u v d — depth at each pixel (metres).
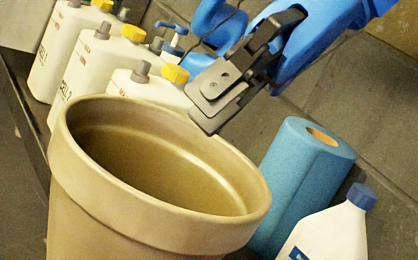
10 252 0.627
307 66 0.477
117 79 0.786
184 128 0.688
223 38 1.064
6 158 0.816
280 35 0.424
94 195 0.471
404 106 0.903
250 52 0.397
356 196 0.670
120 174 0.683
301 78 1.101
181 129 0.689
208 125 0.474
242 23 1.059
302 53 0.407
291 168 0.863
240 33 1.061
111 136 0.661
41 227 0.702
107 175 0.462
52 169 0.510
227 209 0.642
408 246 0.850
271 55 0.414
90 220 0.490
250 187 0.629
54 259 0.555
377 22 0.974
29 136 0.846
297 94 1.103
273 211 0.883
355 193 0.673
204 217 0.473
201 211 0.671
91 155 0.647
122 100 0.652
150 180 0.695
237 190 0.648
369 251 0.907
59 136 0.505
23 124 0.878
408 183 0.872
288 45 0.404
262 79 0.513
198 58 1.092
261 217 0.531
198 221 0.471
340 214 0.685
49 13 1.892
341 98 1.013
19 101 0.906
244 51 0.396
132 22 1.636
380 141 0.930
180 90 0.811
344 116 1.001
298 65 0.428
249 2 1.270
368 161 0.942
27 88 1.084
